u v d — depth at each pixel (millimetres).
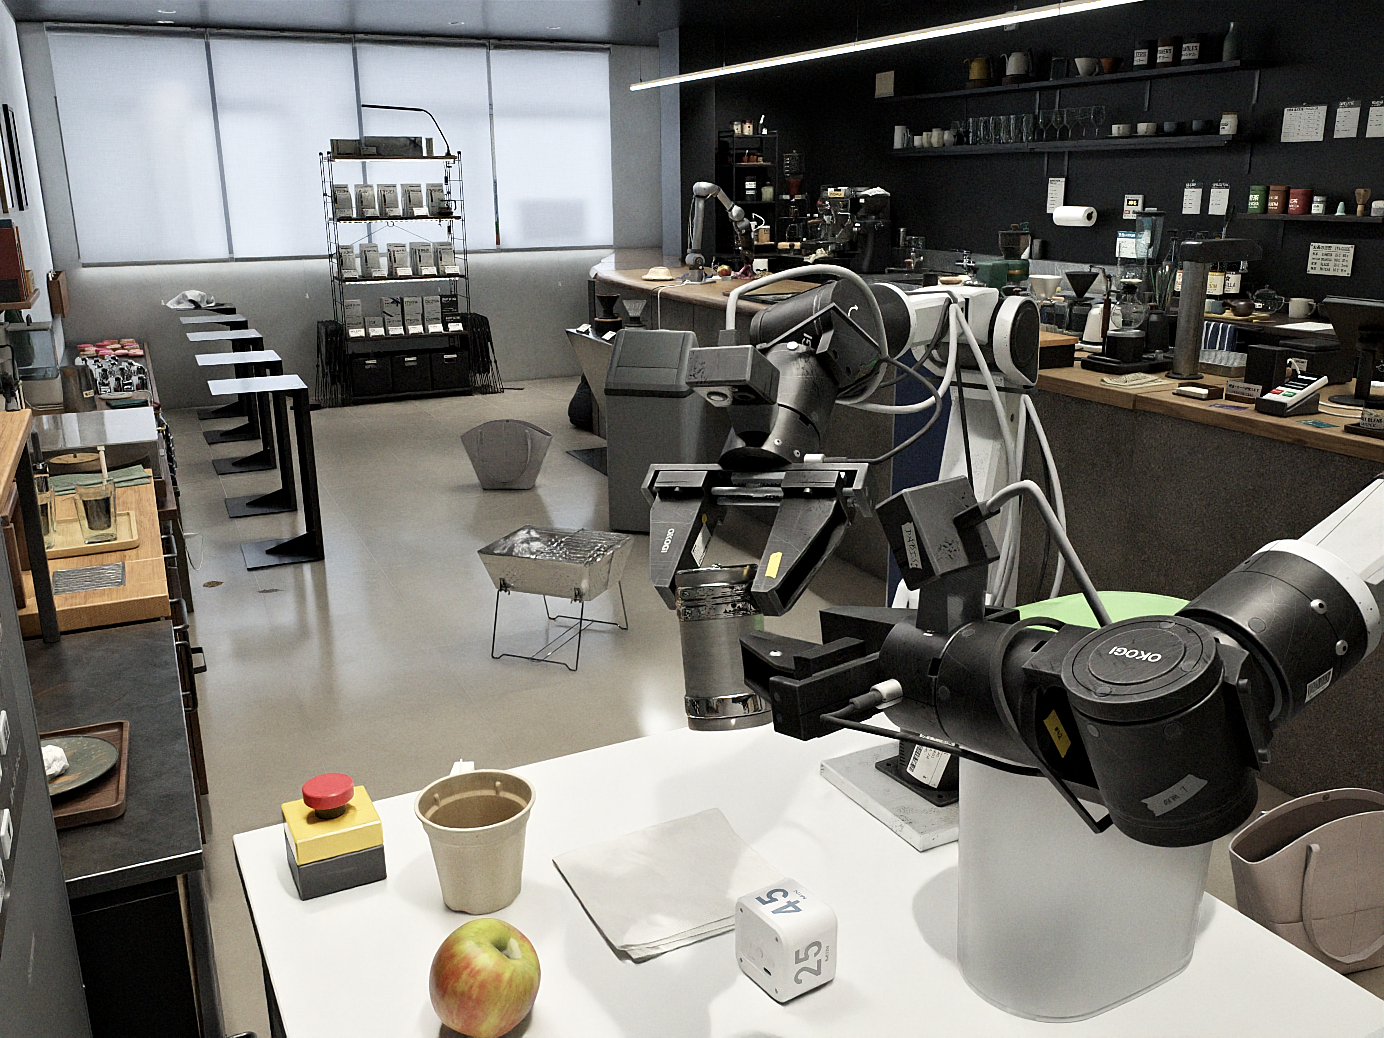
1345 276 5100
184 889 1506
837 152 8538
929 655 527
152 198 7577
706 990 836
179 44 7430
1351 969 2253
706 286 5848
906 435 2366
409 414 7730
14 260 3096
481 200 8461
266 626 4076
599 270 6922
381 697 3508
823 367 766
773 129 8689
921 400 2141
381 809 1080
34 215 6479
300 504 5607
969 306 935
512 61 8316
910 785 1074
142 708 1396
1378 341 2970
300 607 4254
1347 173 5033
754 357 684
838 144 8514
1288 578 467
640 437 4963
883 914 920
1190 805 443
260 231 7894
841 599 4282
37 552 1564
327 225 8063
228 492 5836
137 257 7623
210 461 6486
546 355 9024
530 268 8805
